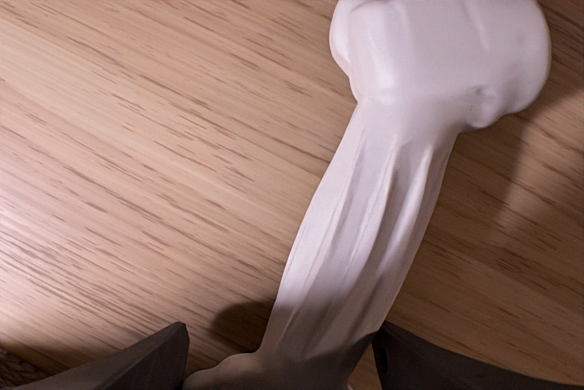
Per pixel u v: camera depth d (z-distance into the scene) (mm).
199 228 147
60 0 137
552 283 147
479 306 149
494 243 146
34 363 155
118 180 145
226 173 144
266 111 141
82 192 146
